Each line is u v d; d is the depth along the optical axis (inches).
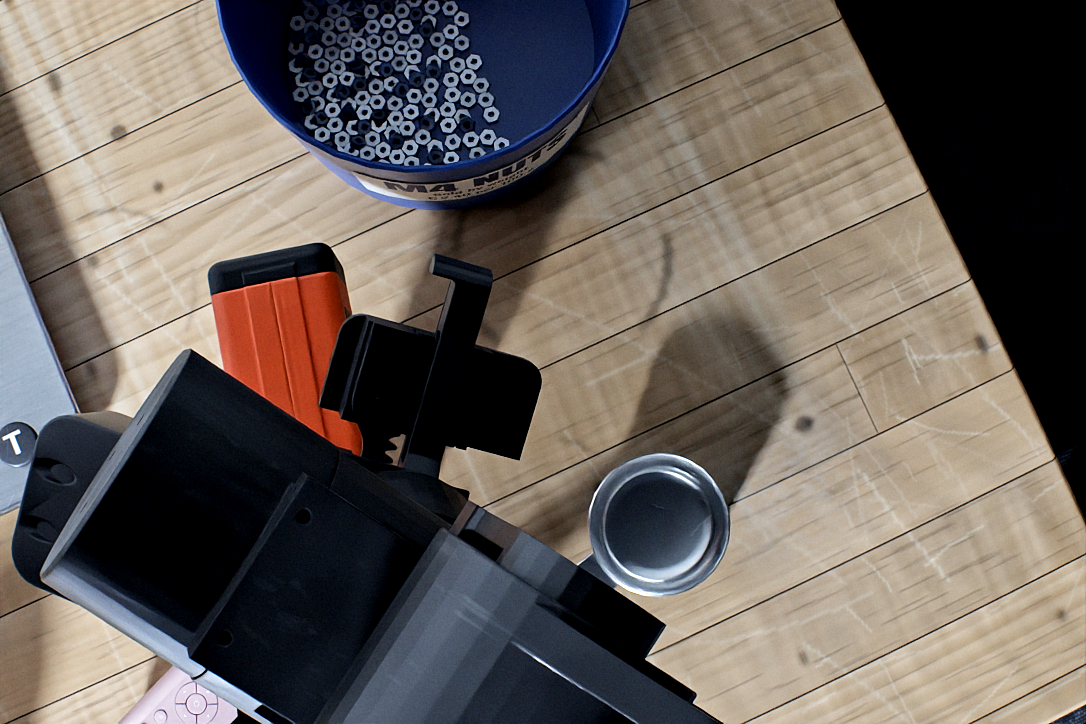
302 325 22.22
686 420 27.71
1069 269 63.75
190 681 26.15
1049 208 64.04
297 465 15.03
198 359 15.29
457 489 19.93
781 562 27.42
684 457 27.64
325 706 13.36
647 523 27.42
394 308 27.99
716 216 28.10
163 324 28.01
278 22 27.76
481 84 28.25
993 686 27.13
